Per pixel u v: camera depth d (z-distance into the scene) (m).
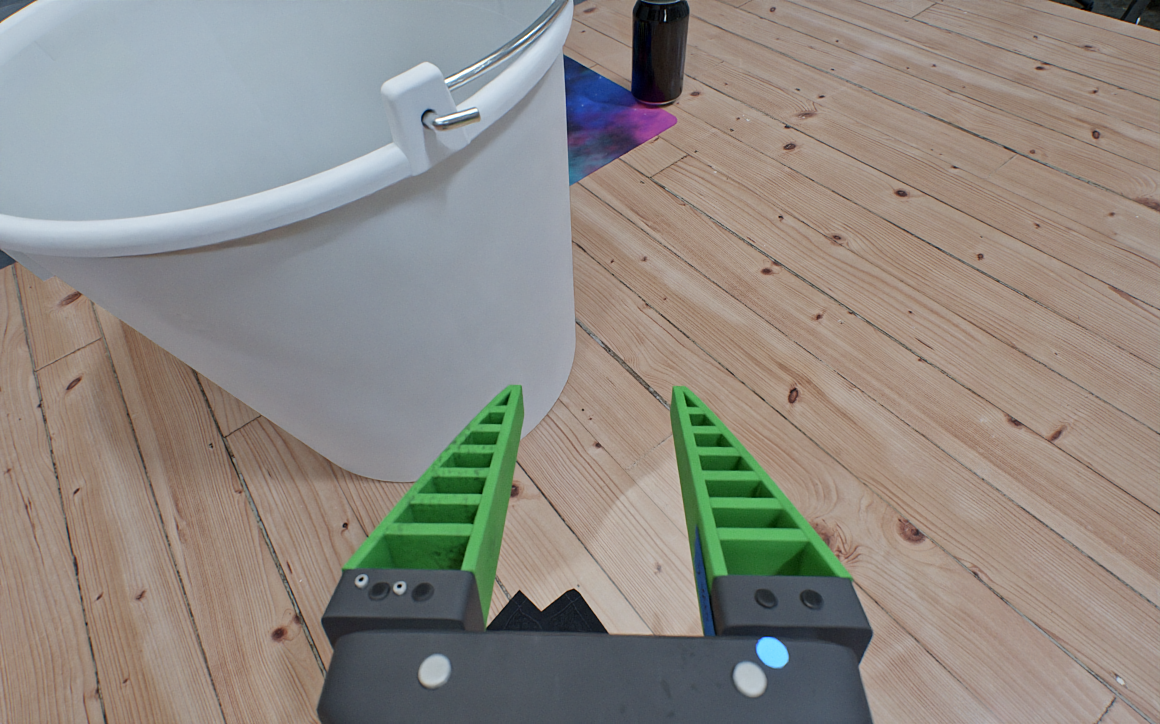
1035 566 0.354
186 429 0.475
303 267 0.214
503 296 0.298
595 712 0.092
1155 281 0.472
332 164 0.470
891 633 0.340
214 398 0.492
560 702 0.093
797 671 0.097
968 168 0.575
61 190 0.302
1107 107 0.611
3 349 0.551
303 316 0.236
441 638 0.103
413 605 0.118
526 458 0.430
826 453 0.410
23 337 0.559
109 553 0.417
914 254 0.514
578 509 0.403
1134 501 0.371
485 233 0.256
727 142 0.637
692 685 0.096
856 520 0.381
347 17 0.398
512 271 0.292
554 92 0.266
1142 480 0.379
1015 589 0.348
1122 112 0.604
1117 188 0.539
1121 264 0.486
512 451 0.178
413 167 0.197
